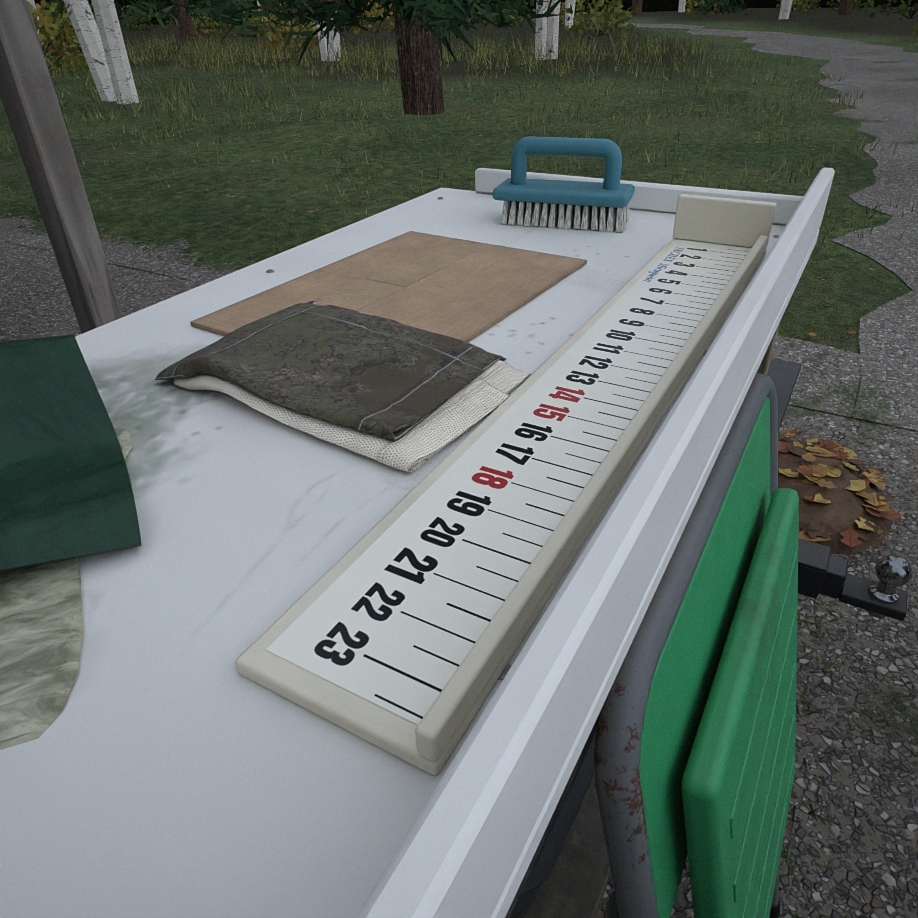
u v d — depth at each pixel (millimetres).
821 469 1790
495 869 181
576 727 232
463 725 239
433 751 221
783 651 600
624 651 284
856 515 1687
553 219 769
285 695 254
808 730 1253
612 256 684
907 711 1281
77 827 218
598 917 1006
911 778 1172
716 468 478
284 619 279
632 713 334
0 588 305
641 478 266
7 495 349
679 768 427
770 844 608
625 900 376
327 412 404
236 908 198
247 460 392
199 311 586
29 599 298
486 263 662
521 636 273
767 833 596
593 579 220
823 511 1691
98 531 318
